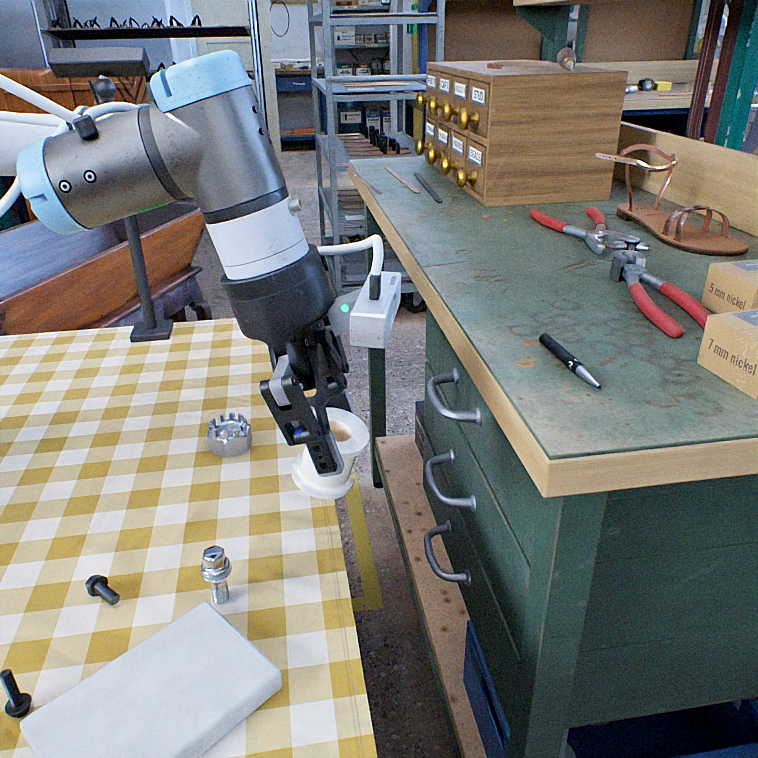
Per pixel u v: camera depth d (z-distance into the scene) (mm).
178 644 500
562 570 556
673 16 3172
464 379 793
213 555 535
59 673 502
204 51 5076
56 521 659
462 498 800
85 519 661
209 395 882
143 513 668
